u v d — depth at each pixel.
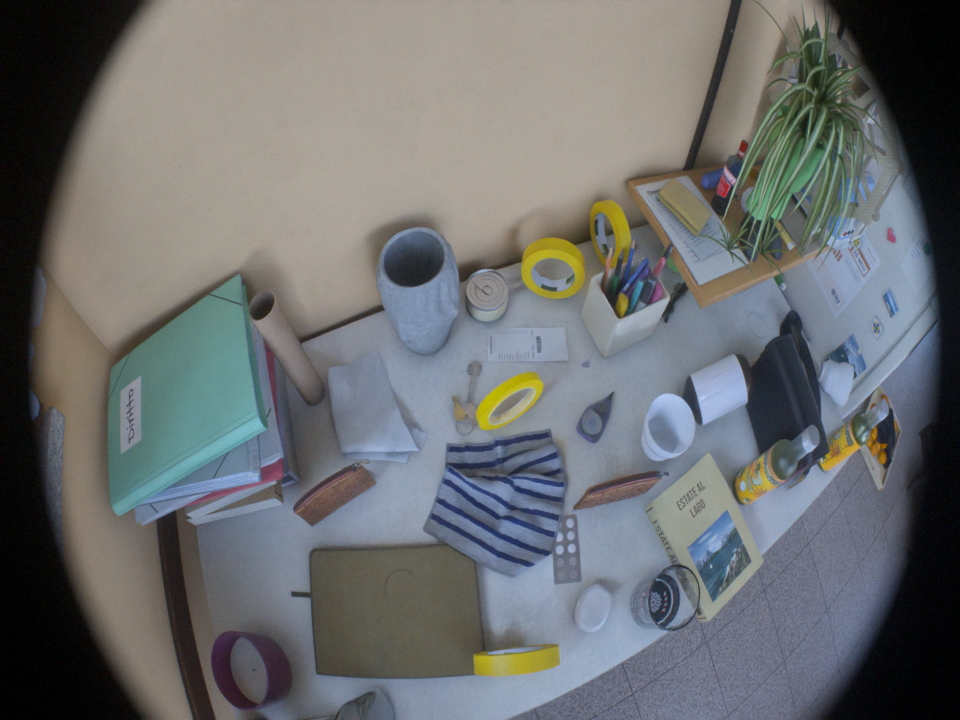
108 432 0.445
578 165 0.701
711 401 0.620
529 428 0.684
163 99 0.325
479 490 0.626
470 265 0.803
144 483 0.417
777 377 0.589
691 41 0.539
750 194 0.653
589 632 0.546
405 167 0.582
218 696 0.531
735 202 0.751
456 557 0.583
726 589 0.528
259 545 0.589
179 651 0.472
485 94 0.535
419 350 0.708
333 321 0.767
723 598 0.523
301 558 0.586
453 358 0.736
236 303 0.543
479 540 0.597
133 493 0.410
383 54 0.435
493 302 0.743
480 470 0.646
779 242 0.675
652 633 0.539
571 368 0.729
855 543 1.203
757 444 0.655
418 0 0.394
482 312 0.742
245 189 0.487
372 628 0.534
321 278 0.676
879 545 1.170
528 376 0.607
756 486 0.558
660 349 0.746
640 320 0.683
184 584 0.576
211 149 0.415
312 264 0.645
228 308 0.539
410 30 0.423
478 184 0.660
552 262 0.826
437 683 0.515
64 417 0.329
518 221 0.759
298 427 0.679
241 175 0.468
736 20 0.496
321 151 0.503
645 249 0.848
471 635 0.534
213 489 0.490
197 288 0.560
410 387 0.713
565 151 0.667
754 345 0.752
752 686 1.030
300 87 0.420
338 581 0.561
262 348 0.603
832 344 1.081
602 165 0.719
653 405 0.624
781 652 1.067
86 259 0.388
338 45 0.401
